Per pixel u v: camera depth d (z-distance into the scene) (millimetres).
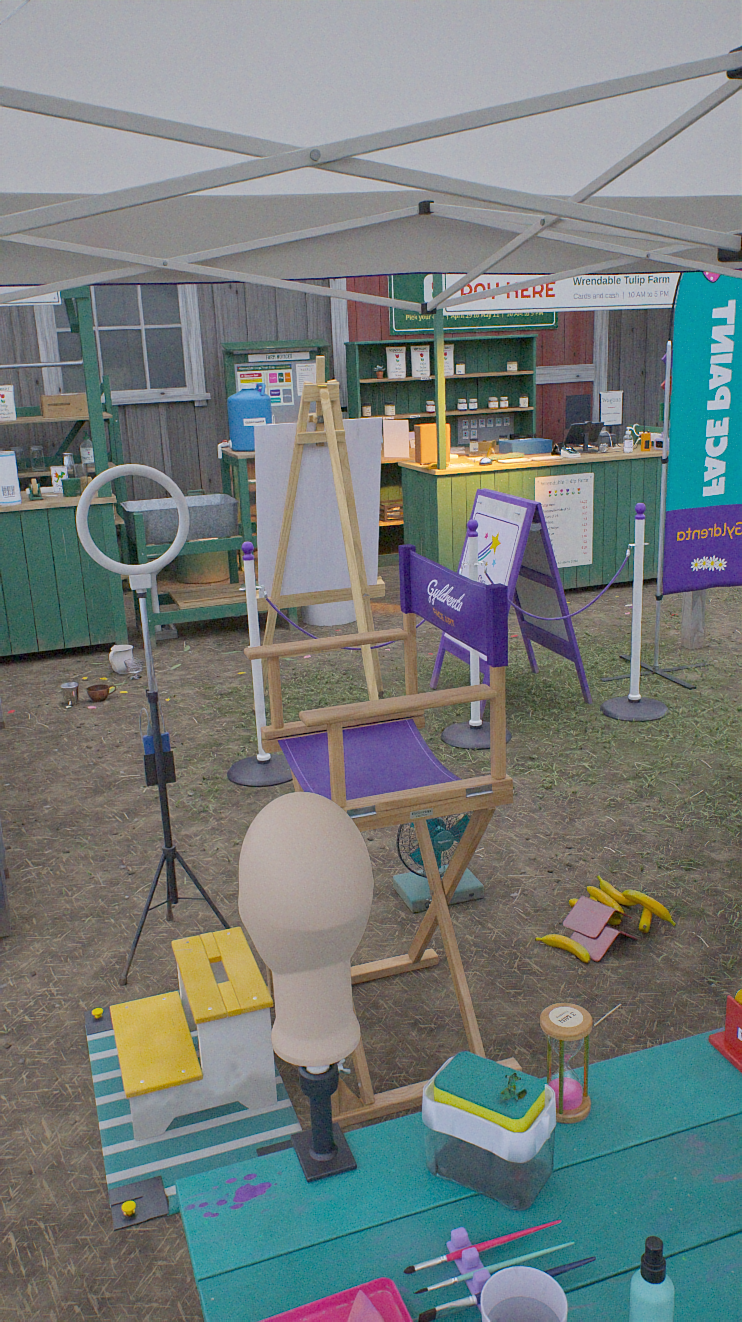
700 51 2595
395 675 5506
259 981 2388
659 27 2487
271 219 2876
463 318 8608
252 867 1080
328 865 1051
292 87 2453
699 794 3933
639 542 4596
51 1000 2840
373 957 2975
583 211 1550
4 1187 2204
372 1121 2346
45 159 2553
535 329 8838
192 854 3633
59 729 4917
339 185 2879
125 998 2835
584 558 7000
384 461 7958
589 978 2835
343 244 2956
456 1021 2679
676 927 3060
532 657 5395
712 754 4300
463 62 2478
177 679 5597
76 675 5744
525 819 3790
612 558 7076
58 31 2204
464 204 3038
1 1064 2590
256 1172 1218
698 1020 2642
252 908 1086
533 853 3537
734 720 4664
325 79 2445
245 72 2380
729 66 1550
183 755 4527
